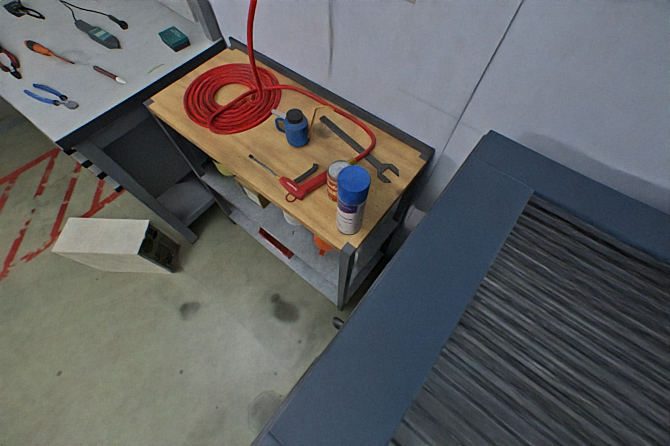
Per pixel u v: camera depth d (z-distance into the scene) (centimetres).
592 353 33.3
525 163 41.9
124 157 113.8
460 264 35.1
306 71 90.9
